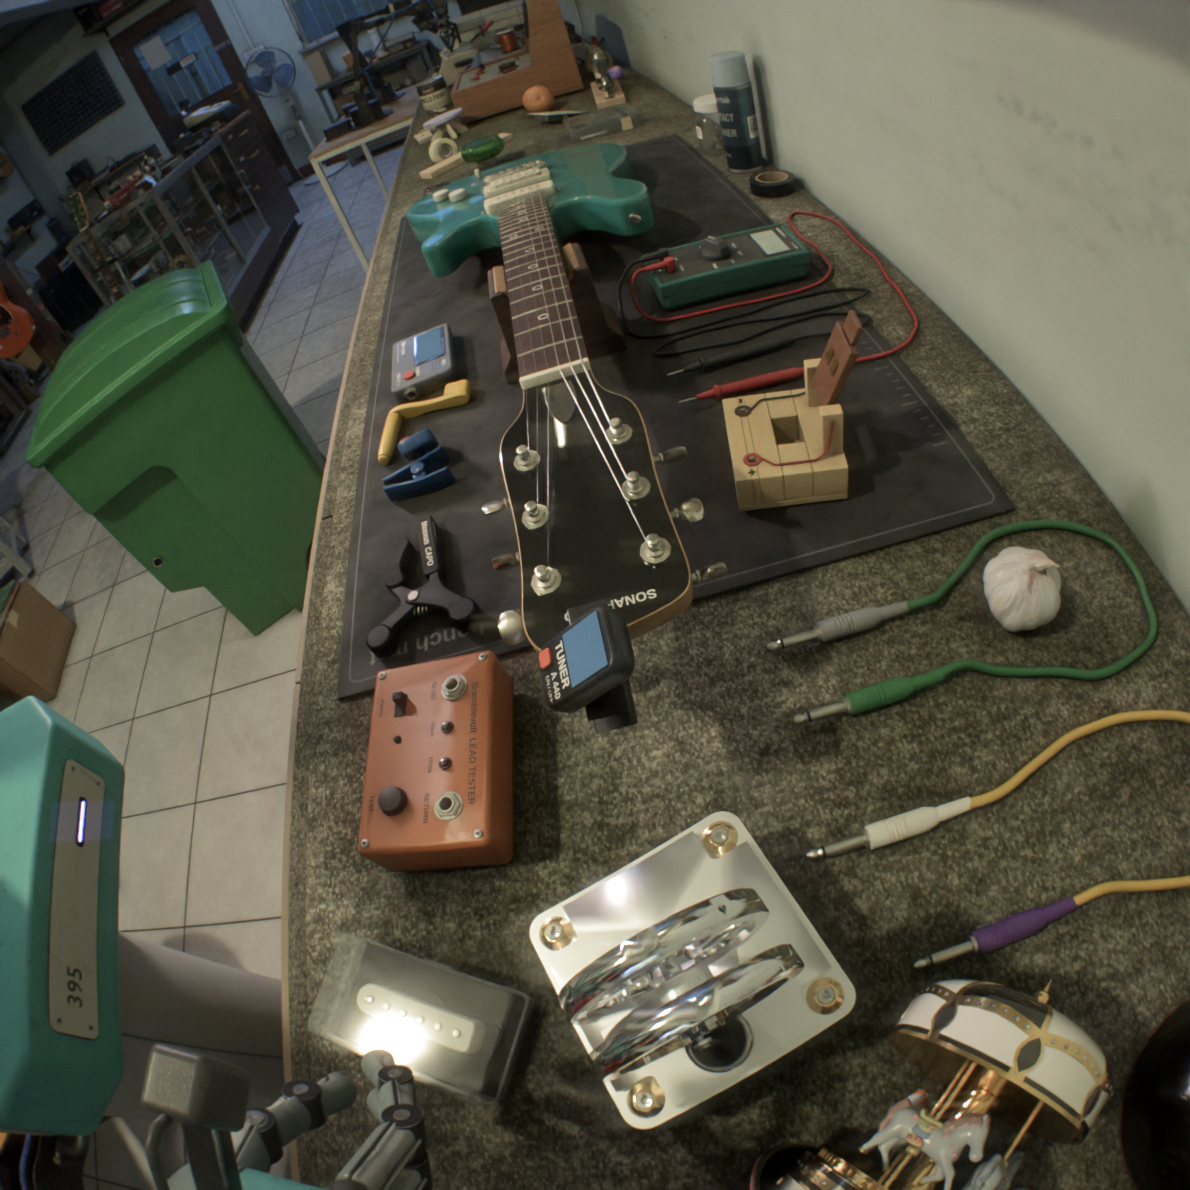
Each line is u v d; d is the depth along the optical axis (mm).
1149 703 314
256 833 1356
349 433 657
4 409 3726
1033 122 316
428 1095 300
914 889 304
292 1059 324
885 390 501
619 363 600
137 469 1230
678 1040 205
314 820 414
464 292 770
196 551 1456
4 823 341
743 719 383
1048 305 394
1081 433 409
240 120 3108
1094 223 309
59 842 346
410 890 372
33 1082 245
